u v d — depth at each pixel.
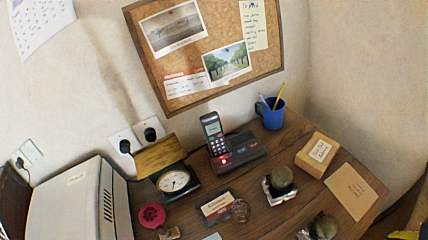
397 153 0.320
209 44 0.415
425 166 0.179
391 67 0.277
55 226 0.217
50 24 0.215
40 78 0.264
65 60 0.285
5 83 0.191
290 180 0.322
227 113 0.584
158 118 0.485
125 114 0.433
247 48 0.460
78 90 0.338
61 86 0.308
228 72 0.479
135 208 0.432
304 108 0.783
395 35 0.214
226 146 0.481
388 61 0.281
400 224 0.164
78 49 0.291
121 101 0.410
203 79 0.461
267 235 0.308
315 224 0.232
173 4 0.324
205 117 0.405
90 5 0.250
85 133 0.402
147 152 0.404
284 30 0.496
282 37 0.485
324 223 0.220
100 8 0.267
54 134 0.350
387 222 0.264
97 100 0.377
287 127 0.560
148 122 0.467
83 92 0.348
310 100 0.733
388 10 0.192
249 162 0.471
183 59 0.409
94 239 0.206
